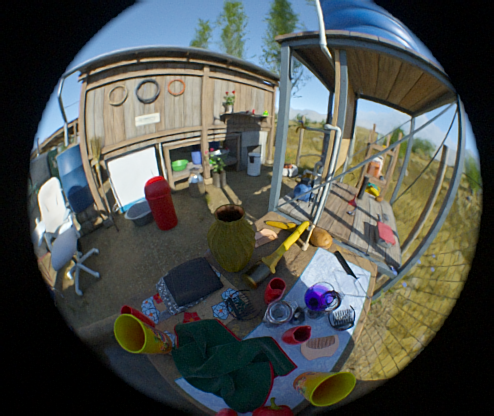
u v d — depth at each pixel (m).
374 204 1.111
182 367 0.093
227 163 2.730
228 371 0.110
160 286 0.282
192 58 1.199
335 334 0.186
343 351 0.134
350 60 0.443
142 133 1.305
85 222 0.901
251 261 0.406
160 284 0.286
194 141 2.018
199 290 0.284
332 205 1.065
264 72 2.191
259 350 0.159
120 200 1.399
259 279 0.311
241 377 0.108
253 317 0.253
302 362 0.137
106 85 0.573
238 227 0.299
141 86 0.975
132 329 0.110
